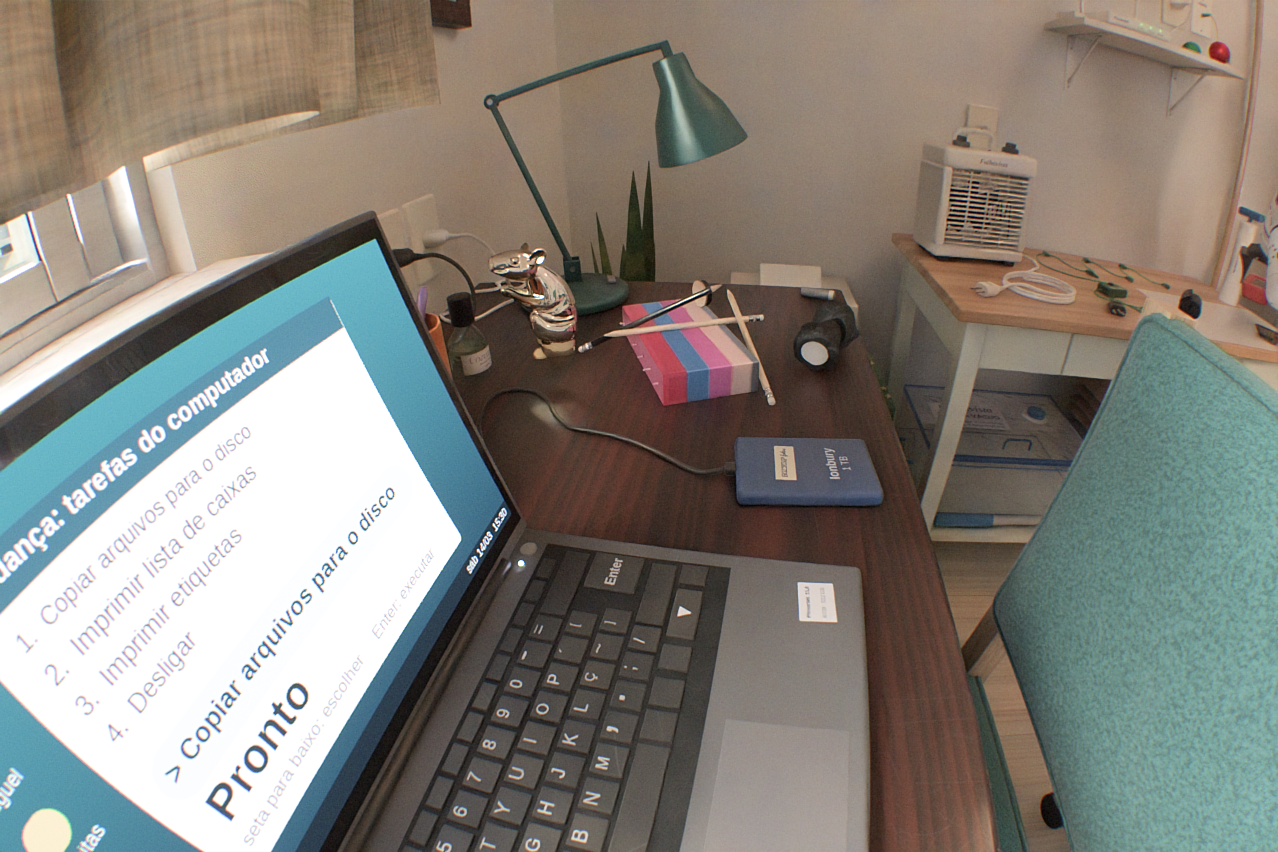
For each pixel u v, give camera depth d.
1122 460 0.352
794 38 1.117
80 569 0.123
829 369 0.596
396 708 0.243
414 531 0.282
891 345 1.415
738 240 1.410
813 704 0.262
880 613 0.330
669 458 0.476
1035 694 0.406
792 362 0.627
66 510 0.122
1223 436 0.250
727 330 0.623
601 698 0.271
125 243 0.370
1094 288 0.977
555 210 1.340
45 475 0.116
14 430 0.107
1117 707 0.304
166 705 0.140
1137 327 0.351
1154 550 0.300
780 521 0.410
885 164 1.236
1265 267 1.067
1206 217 1.066
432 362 0.316
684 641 0.302
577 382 0.605
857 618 0.307
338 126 0.557
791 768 0.233
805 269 1.320
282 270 0.221
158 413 0.160
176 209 0.370
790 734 0.249
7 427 0.105
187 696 0.148
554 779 0.233
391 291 0.290
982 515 1.138
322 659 0.211
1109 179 1.107
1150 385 0.328
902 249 1.204
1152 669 0.279
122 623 0.133
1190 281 1.097
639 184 1.373
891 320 1.447
